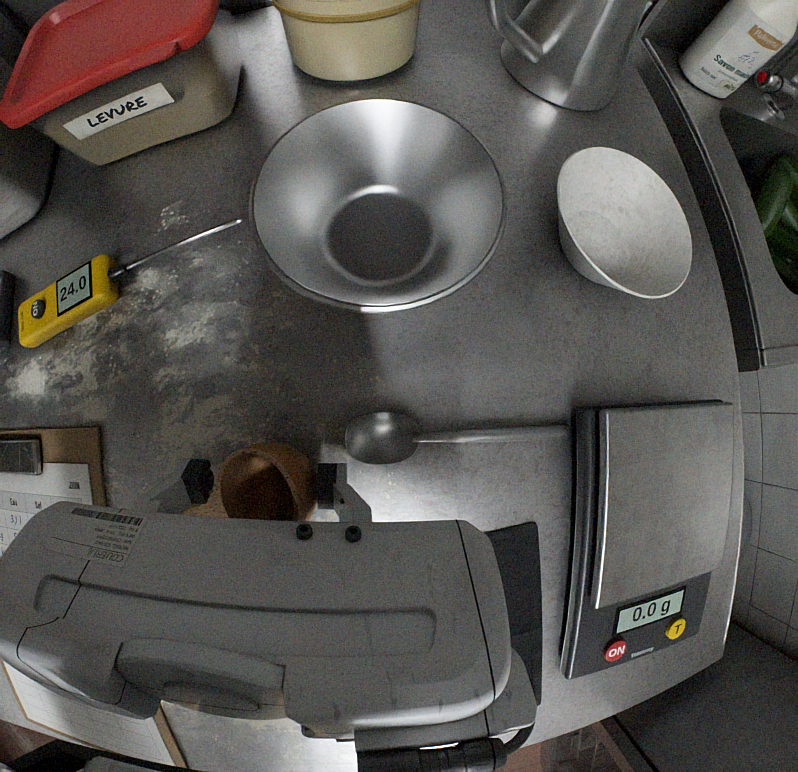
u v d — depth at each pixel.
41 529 0.099
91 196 0.187
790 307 0.235
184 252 0.192
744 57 0.163
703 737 0.443
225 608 0.096
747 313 0.237
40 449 0.186
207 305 0.194
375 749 0.075
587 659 0.189
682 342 0.208
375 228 0.197
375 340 0.199
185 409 0.195
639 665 0.213
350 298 0.152
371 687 0.080
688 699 0.562
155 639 0.070
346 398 0.199
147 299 0.192
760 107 0.231
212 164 0.191
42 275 0.186
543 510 0.205
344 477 0.165
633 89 0.202
